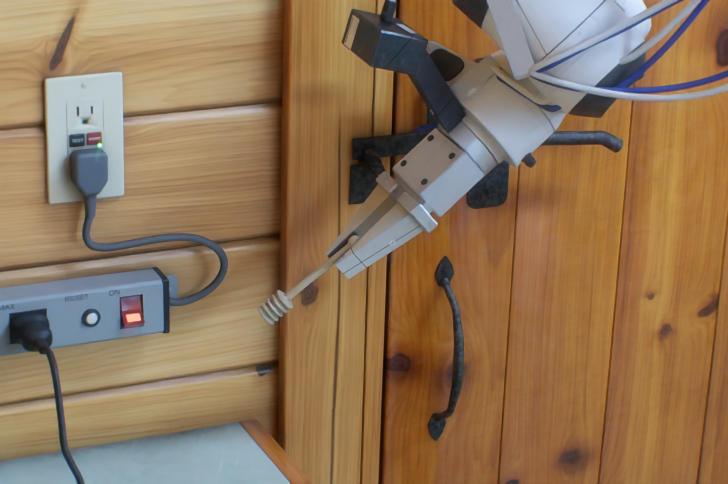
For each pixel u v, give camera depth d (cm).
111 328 152.2
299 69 153.3
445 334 169.4
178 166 153.7
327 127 156.4
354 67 155.5
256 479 154.1
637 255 176.2
